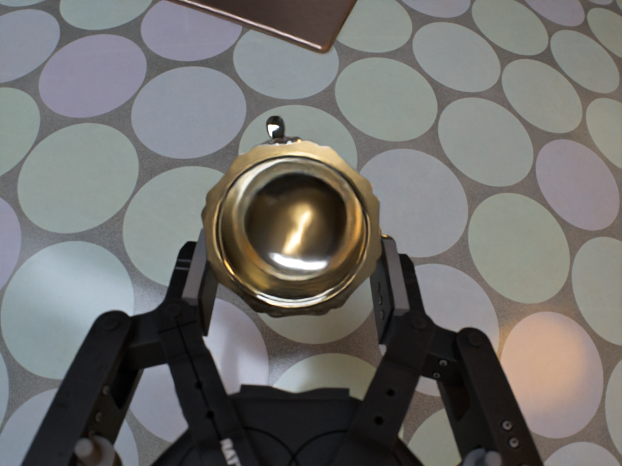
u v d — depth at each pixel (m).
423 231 0.304
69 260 0.262
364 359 0.264
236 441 0.096
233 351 0.255
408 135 0.334
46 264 0.259
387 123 0.336
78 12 0.343
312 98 0.336
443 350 0.136
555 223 0.322
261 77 0.337
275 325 0.265
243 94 0.329
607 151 0.362
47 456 0.093
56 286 0.255
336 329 0.269
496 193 0.325
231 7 0.356
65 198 0.277
